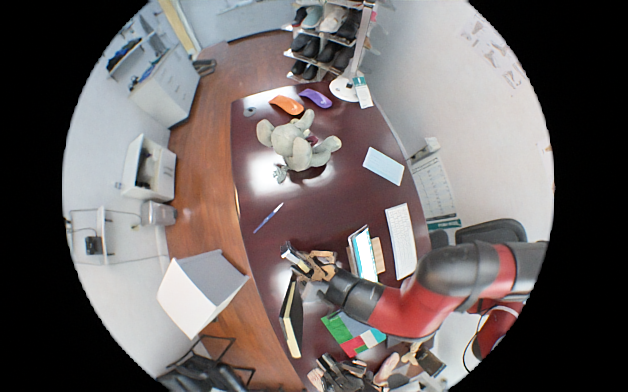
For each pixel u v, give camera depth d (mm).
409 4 353
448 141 732
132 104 736
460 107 533
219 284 749
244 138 549
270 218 476
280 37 2091
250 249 450
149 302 582
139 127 908
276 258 445
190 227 1185
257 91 1596
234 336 908
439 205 924
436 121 779
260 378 727
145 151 978
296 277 430
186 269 628
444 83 564
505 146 309
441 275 101
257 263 439
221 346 847
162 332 503
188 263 685
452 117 627
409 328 116
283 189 500
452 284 86
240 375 715
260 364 809
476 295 60
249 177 509
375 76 1234
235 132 557
